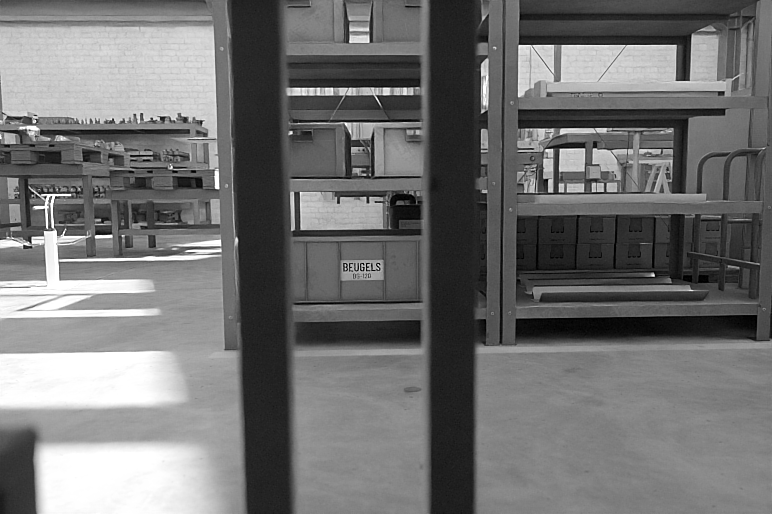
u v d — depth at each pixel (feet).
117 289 10.835
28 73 27.384
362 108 8.735
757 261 8.026
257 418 1.688
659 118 8.256
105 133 27.548
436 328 1.681
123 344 6.806
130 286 11.182
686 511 3.148
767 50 7.694
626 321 7.779
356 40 27.736
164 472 3.645
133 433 4.249
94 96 27.587
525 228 9.005
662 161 24.136
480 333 7.185
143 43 27.435
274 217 1.637
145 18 26.681
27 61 27.336
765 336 6.698
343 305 6.775
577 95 6.597
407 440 4.086
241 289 1.653
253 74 1.600
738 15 27.530
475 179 1.647
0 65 27.317
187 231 16.815
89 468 3.708
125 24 27.338
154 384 5.351
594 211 6.514
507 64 6.327
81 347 6.688
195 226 19.571
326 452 3.908
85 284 11.488
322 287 6.839
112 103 27.632
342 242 6.798
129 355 6.333
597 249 9.042
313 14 6.360
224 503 3.272
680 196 6.622
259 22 1.588
